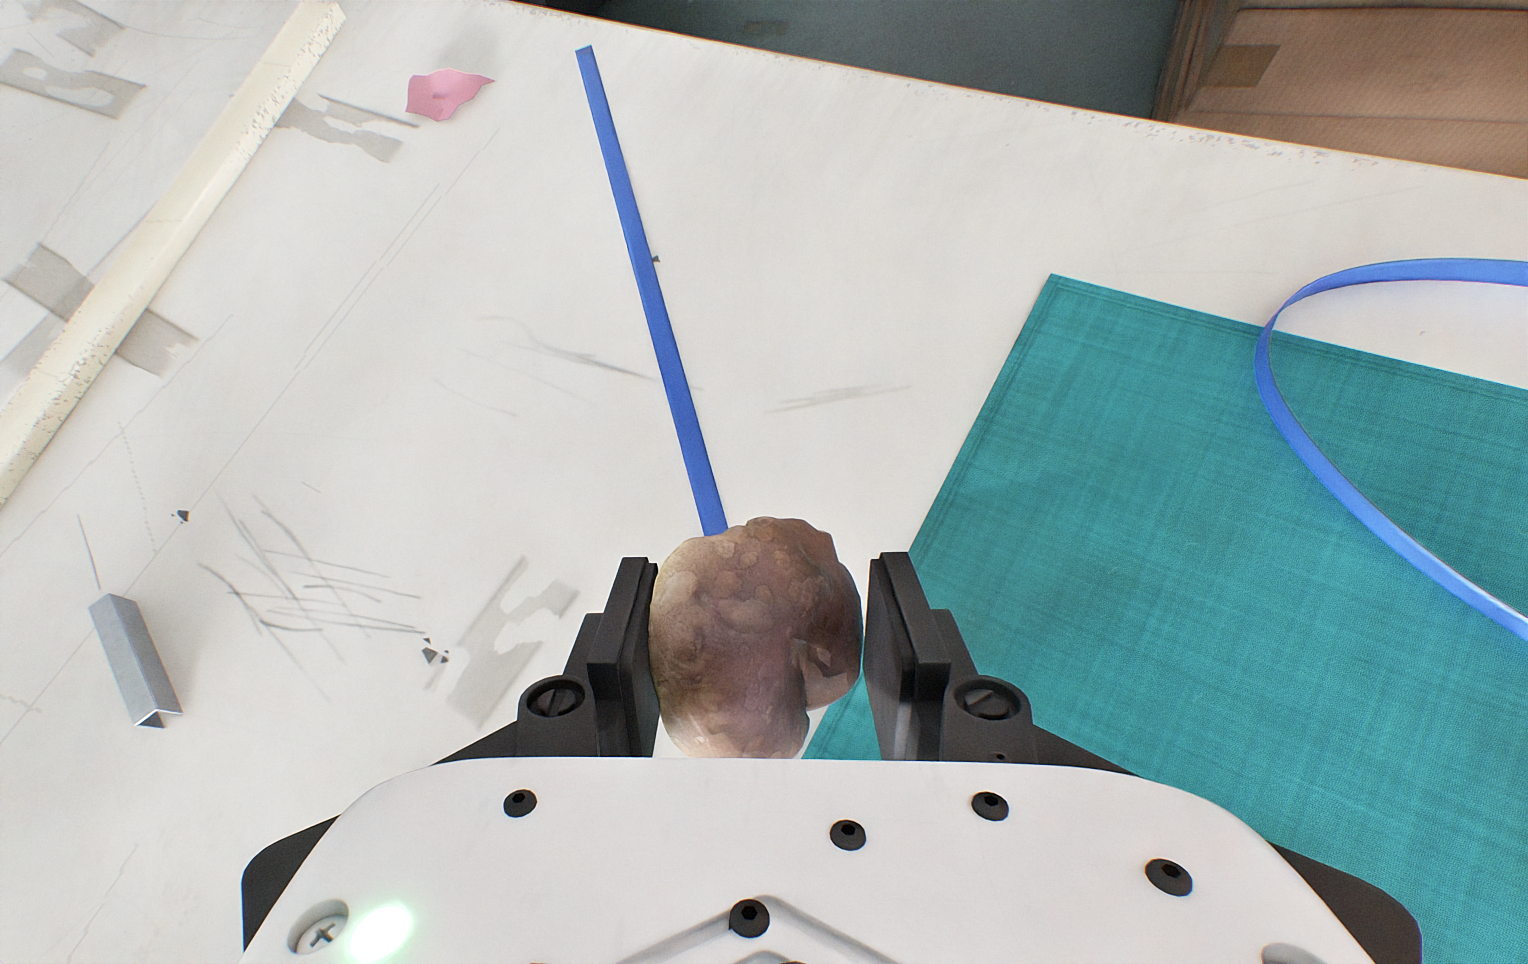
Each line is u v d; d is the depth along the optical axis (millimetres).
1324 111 855
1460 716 251
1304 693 262
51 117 572
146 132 541
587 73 466
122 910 328
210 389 435
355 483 388
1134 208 351
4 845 352
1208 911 60
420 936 63
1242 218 337
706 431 355
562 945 60
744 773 76
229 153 493
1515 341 294
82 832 346
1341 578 273
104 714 368
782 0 1519
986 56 1351
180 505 407
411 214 454
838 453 337
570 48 479
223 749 347
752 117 424
